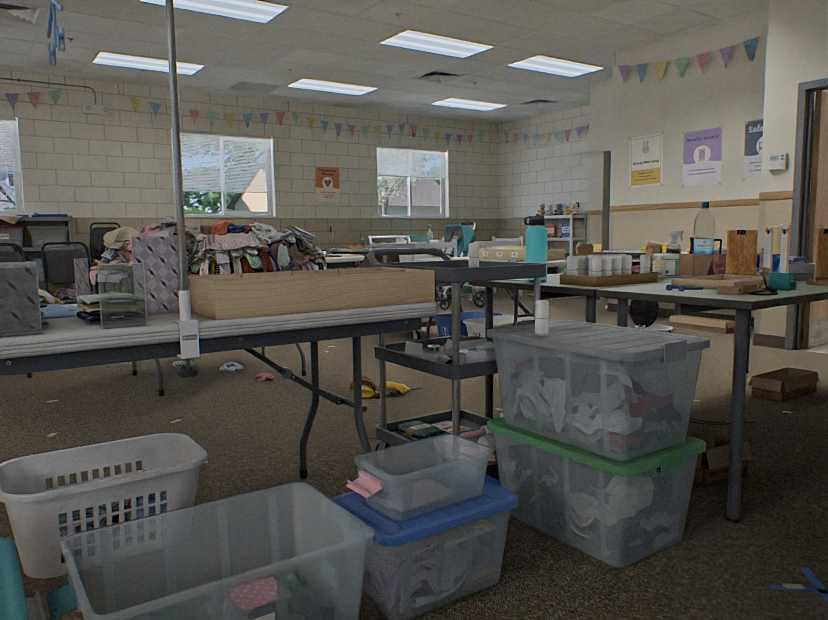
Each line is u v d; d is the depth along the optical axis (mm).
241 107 9766
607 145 9047
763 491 2434
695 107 6854
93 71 8196
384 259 6423
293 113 10180
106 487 1902
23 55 7439
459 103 10483
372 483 1672
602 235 9246
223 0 5772
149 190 9145
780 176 5235
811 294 2217
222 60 7763
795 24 5061
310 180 10485
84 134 8636
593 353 1838
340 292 1911
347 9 6064
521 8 6098
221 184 9727
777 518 2205
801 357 4963
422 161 11681
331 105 10536
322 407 3701
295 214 10390
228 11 6056
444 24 6531
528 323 2333
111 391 4153
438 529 1626
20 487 2070
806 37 5003
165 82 8823
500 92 9720
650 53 7242
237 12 6086
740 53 6428
